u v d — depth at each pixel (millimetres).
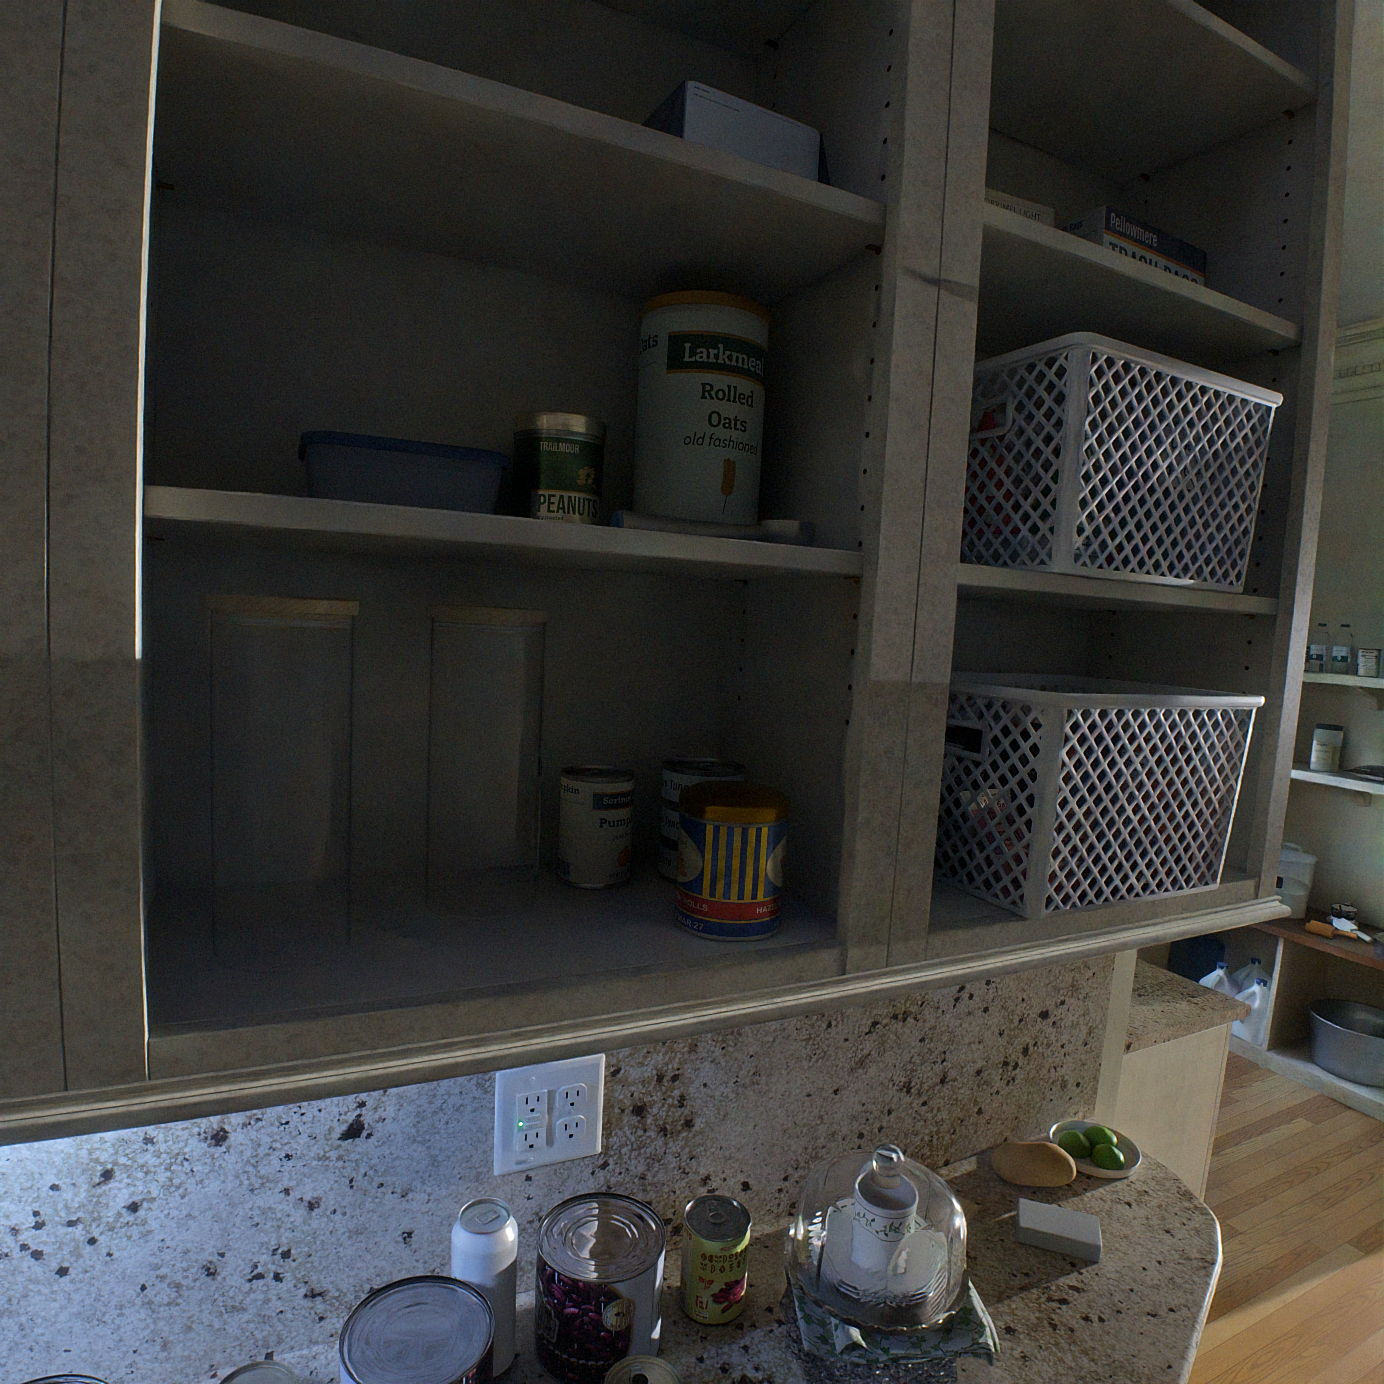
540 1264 852
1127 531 841
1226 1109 3054
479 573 855
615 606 922
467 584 852
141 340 465
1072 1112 1350
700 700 980
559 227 730
